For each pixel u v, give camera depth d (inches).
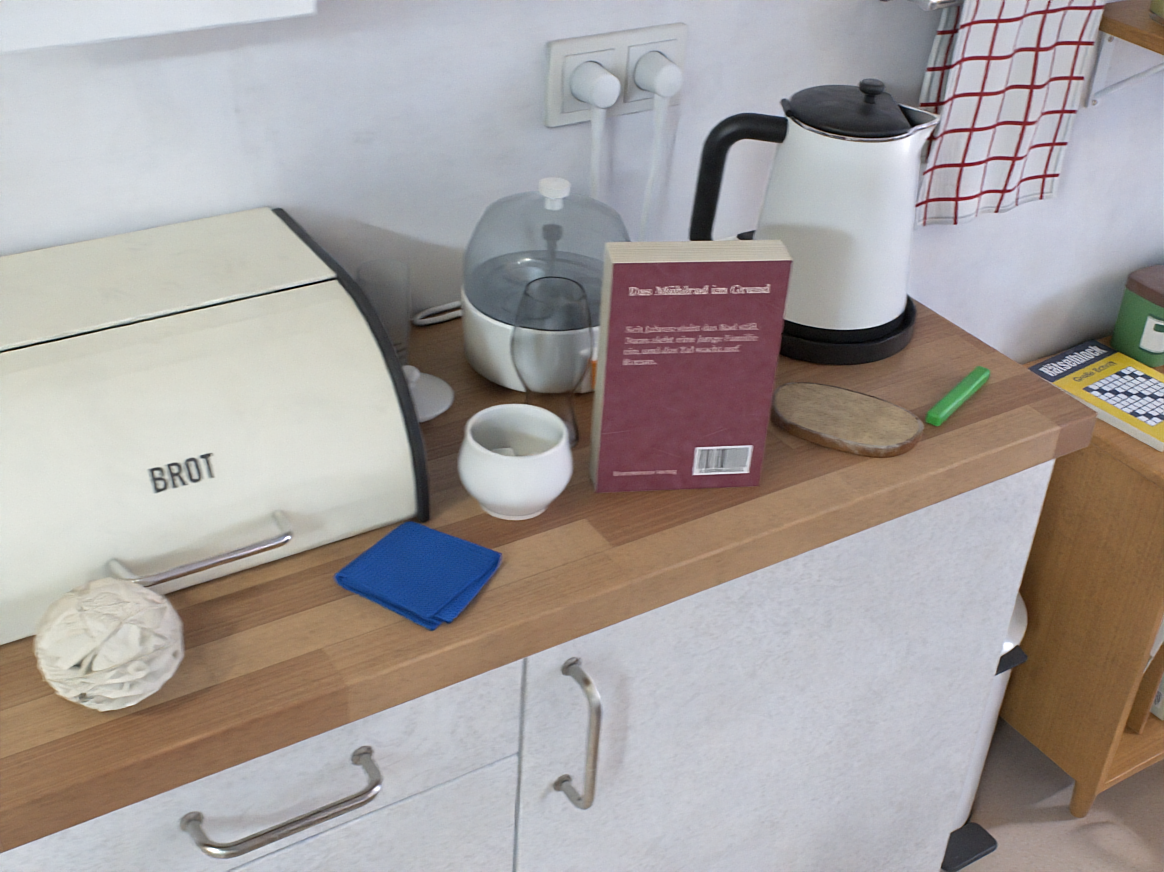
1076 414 52.25
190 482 40.43
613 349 43.68
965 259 71.69
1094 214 75.65
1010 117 63.66
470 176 53.58
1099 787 78.92
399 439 43.46
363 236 52.37
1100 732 77.50
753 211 62.26
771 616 49.74
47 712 37.16
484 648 40.88
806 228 52.44
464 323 51.47
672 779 51.38
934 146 61.79
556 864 50.11
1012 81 62.79
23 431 38.87
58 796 35.22
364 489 43.14
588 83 52.84
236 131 47.76
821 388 51.86
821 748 55.86
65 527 38.83
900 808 61.85
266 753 38.31
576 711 46.51
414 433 43.51
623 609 43.35
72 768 35.64
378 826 44.05
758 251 43.26
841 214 51.79
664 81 54.17
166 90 45.81
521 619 41.25
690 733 50.58
